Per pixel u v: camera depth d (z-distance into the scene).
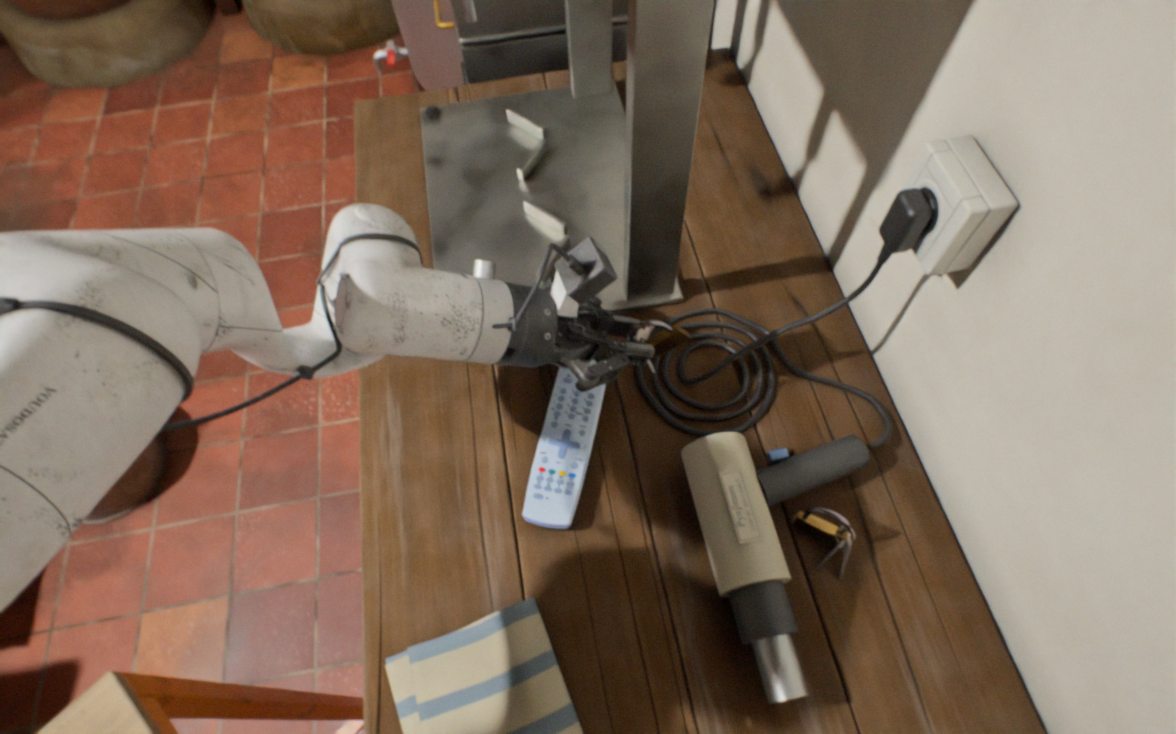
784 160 0.900
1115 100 0.400
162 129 2.240
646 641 0.608
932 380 0.645
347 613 1.452
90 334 0.293
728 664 0.596
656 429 0.711
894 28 0.606
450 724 0.573
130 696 0.598
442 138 0.924
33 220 2.052
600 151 0.903
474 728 0.570
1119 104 0.398
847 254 0.771
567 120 0.935
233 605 1.467
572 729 0.562
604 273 0.541
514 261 0.814
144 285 0.317
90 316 0.290
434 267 0.813
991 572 0.607
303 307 1.861
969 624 0.607
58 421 0.285
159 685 0.655
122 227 2.027
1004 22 0.476
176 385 0.334
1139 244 0.402
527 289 0.570
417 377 0.751
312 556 1.516
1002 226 0.514
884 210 0.676
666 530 0.658
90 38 2.241
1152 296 0.399
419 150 0.931
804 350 0.755
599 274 0.540
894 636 0.604
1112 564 0.466
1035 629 0.560
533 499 0.654
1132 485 0.438
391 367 0.758
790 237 0.836
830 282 0.800
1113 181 0.411
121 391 0.306
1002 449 0.561
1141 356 0.414
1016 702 0.575
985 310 0.551
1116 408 0.439
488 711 0.574
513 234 0.835
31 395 0.276
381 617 0.624
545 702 0.563
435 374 0.752
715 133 0.932
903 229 0.532
